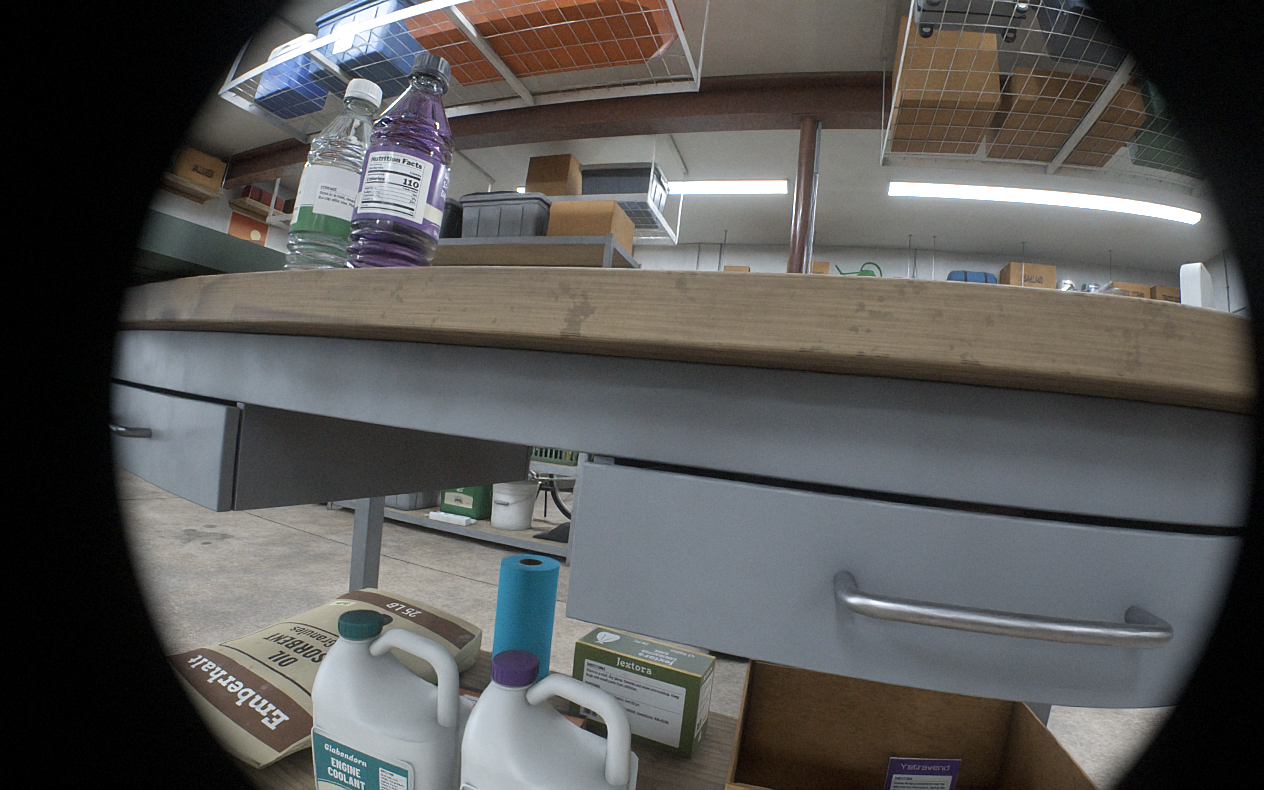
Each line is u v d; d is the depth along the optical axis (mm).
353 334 324
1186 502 210
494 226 2906
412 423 323
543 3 1645
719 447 271
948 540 228
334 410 343
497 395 308
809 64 2536
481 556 2549
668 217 4797
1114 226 3618
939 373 225
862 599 202
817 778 701
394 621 946
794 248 2583
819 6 2128
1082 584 211
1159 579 202
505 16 1695
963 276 4429
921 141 2164
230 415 365
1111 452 222
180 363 404
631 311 241
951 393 243
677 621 258
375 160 341
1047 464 230
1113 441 222
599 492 274
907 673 228
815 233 4730
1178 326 180
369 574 1160
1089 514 223
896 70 2095
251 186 4058
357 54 1913
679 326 234
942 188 3517
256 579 1731
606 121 2872
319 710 500
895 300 211
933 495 242
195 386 393
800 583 244
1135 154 1891
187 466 373
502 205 2898
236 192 4176
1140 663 200
